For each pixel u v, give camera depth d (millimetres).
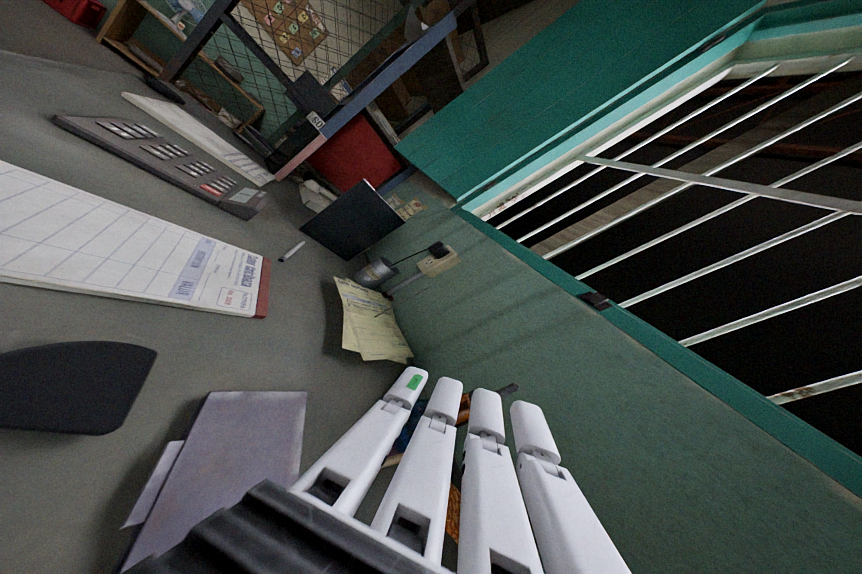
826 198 340
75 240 156
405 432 202
